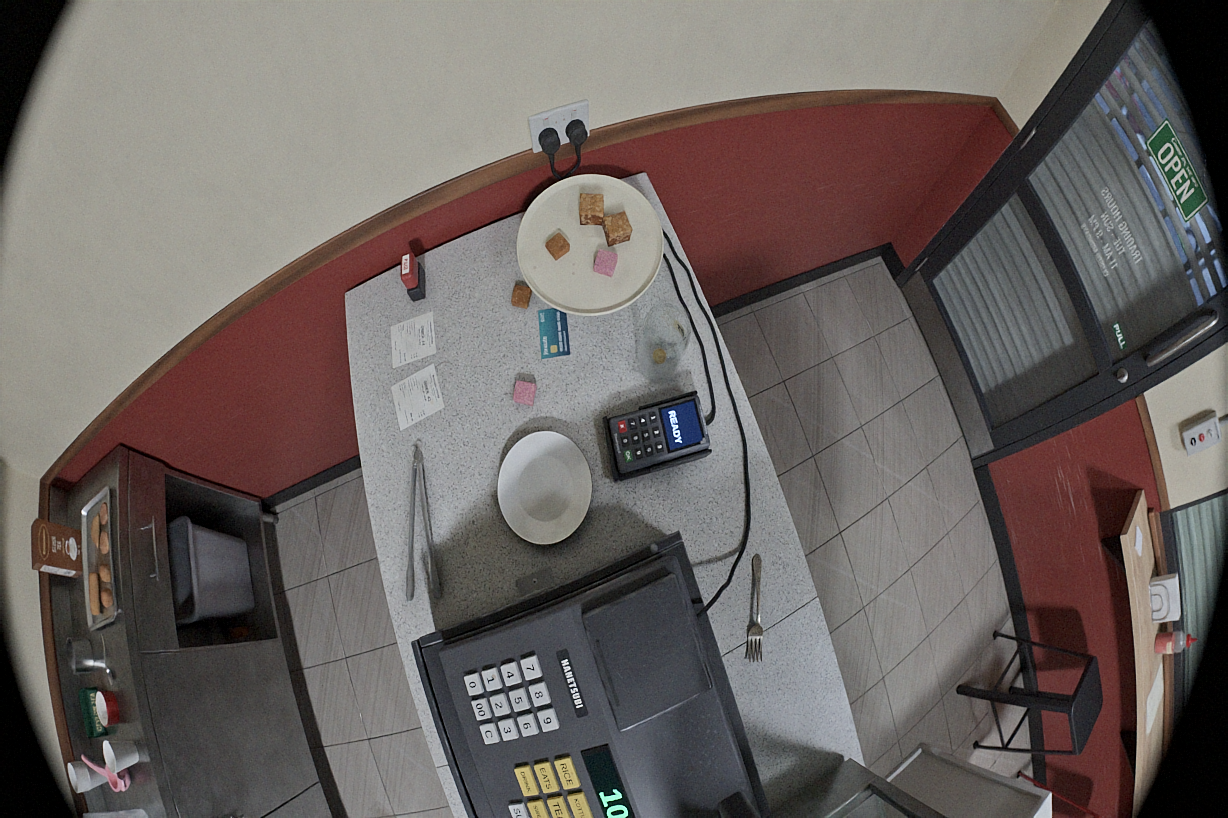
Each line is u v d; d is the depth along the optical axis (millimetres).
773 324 1791
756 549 663
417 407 721
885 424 1669
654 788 400
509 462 680
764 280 1664
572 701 438
